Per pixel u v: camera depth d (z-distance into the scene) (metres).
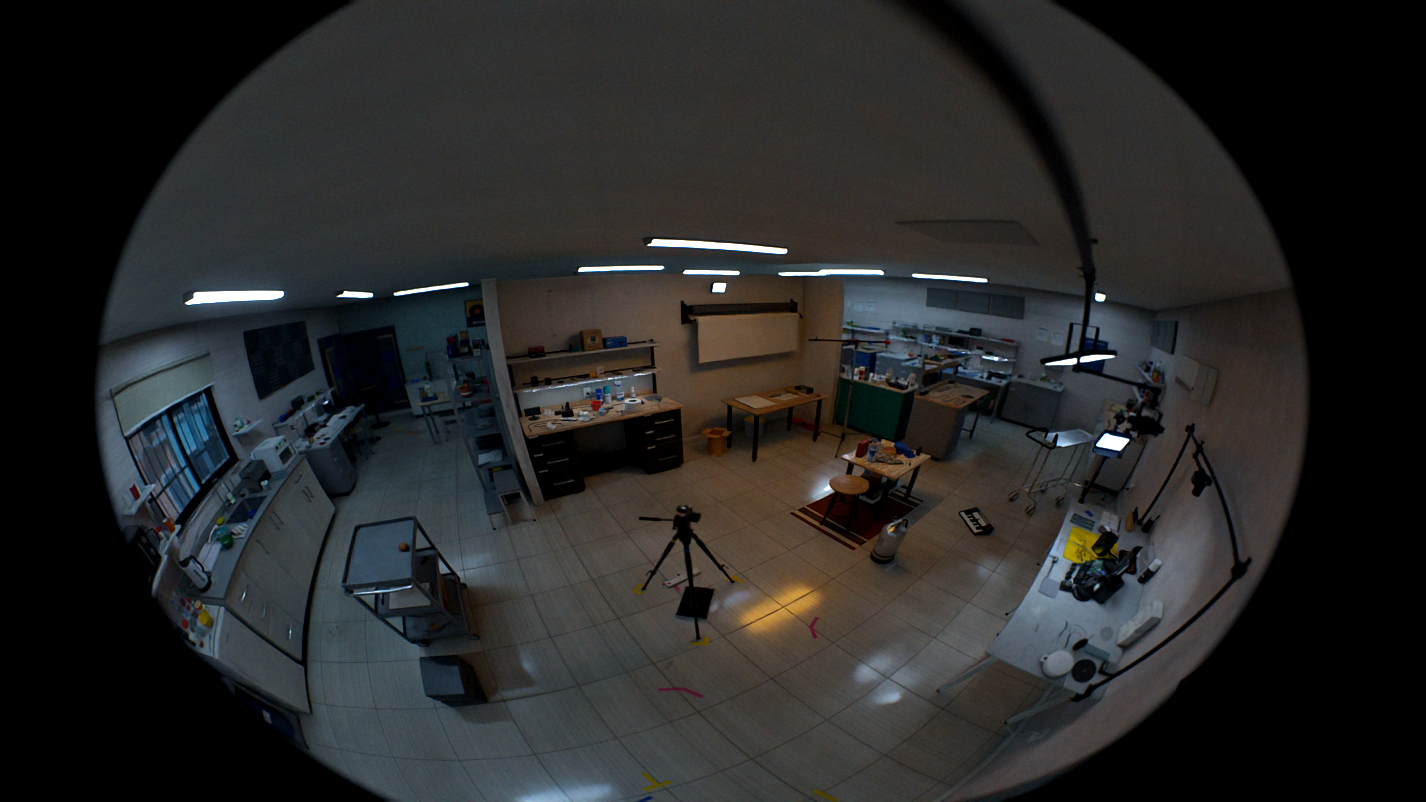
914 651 1.365
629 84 0.369
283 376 2.495
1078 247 0.546
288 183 0.300
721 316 3.984
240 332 1.609
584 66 0.291
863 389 4.513
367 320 4.721
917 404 3.862
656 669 1.429
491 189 0.850
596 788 0.472
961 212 1.055
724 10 0.165
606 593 2.067
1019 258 1.826
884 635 1.556
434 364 5.702
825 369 4.810
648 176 0.929
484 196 0.907
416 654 1.176
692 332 4.082
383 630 1.272
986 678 0.957
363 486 3.044
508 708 0.967
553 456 3.089
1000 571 1.869
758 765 0.694
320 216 0.580
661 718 1.057
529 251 2.433
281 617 0.726
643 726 0.989
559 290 3.173
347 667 0.788
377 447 4.107
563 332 3.337
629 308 3.604
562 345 3.374
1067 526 1.412
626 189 1.062
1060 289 3.367
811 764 0.656
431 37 0.107
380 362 5.081
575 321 3.362
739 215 1.573
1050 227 0.905
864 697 1.094
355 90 0.145
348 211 0.644
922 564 2.160
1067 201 0.296
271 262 0.757
